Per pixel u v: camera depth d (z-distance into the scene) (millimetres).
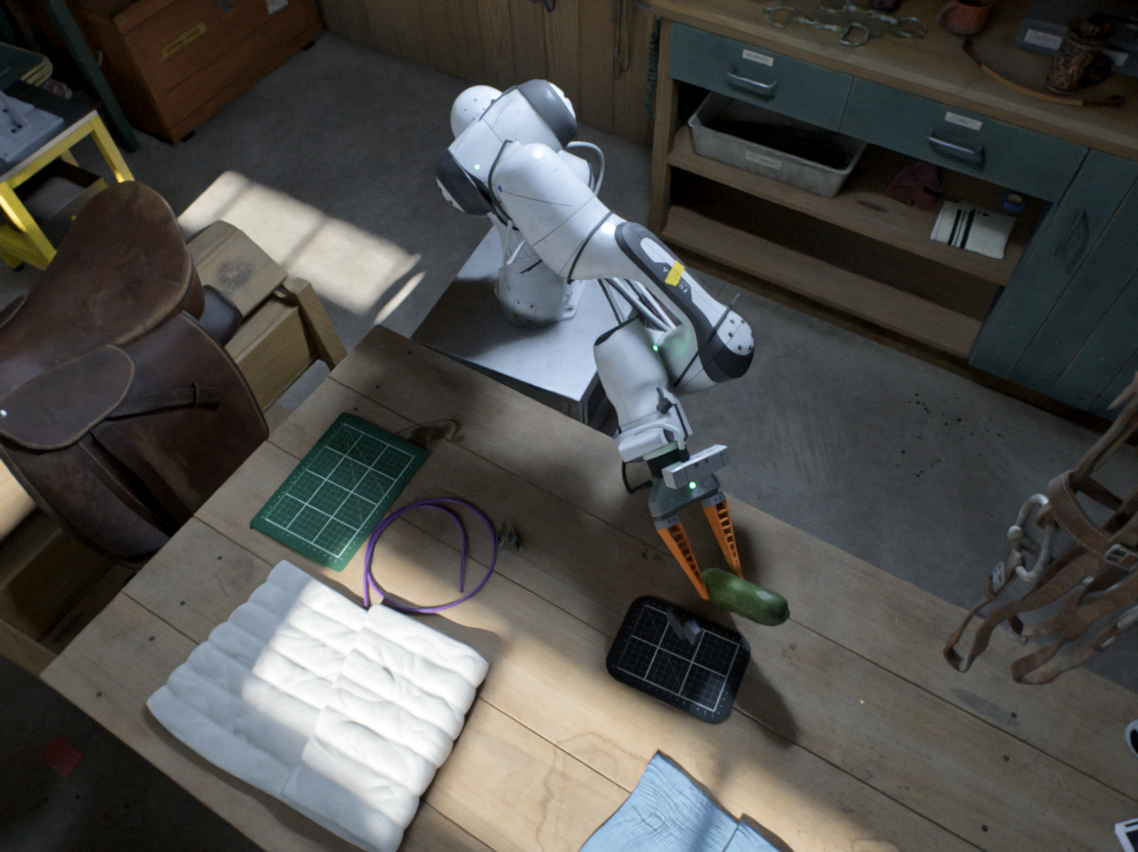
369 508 1324
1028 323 2134
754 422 2369
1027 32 1835
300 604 1230
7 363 1256
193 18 2927
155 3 2786
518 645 1199
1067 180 1824
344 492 1342
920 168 2250
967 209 2225
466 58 3200
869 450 2309
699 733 1126
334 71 3352
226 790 1099
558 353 1739
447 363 1488
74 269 1380
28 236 2454
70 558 1386
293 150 3084
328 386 1465
